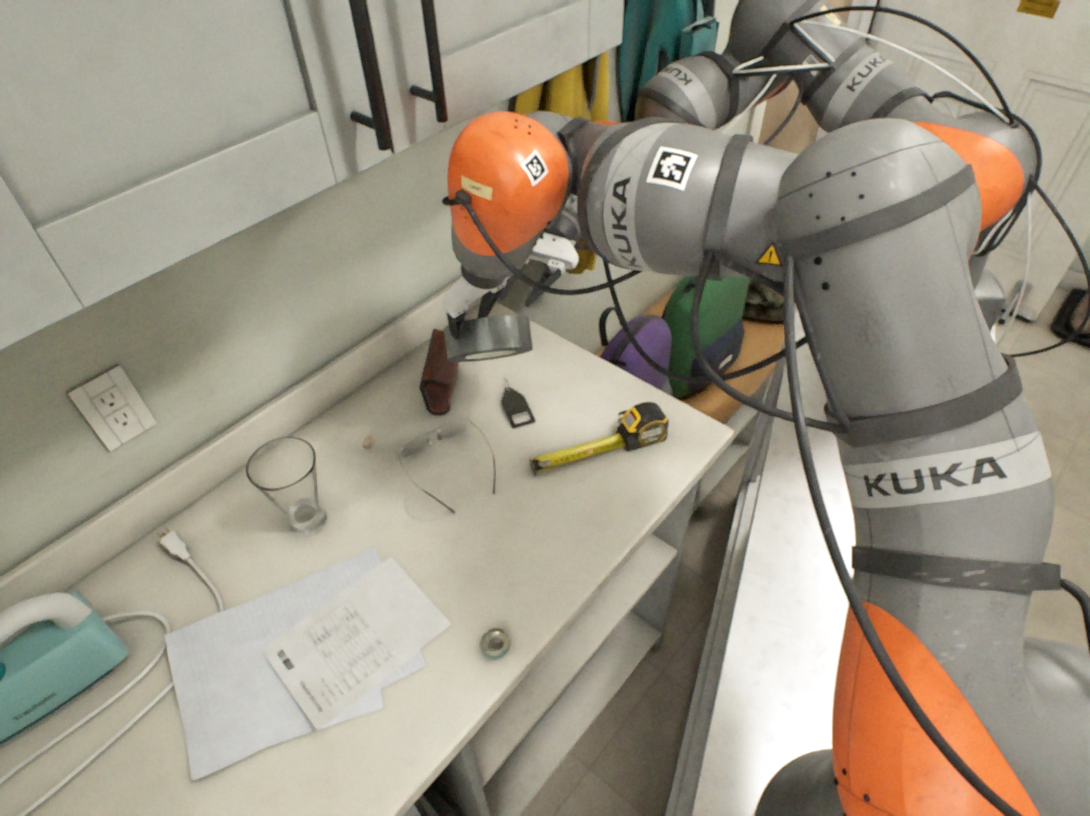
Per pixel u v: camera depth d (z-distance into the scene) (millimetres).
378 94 612
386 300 1259
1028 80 2319
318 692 904
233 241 975
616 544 1050
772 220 609
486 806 1279
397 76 670
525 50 784
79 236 522
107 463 986
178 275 936
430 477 1143
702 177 593
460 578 1016
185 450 1077
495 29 746
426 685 910
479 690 904
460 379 1298
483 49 737
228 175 588
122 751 860
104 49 486
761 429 1902
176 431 1049
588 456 1167
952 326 463
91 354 897
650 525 1075
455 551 1047
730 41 1239
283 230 1028
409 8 646
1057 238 2519
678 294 1650
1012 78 2348
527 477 1139
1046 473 489
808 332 497
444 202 772
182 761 851
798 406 411
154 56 511
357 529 1076
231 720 882
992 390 471
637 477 1136
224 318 1021
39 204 499
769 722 893
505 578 1014
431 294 1344
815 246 475
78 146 501
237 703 896
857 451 524
